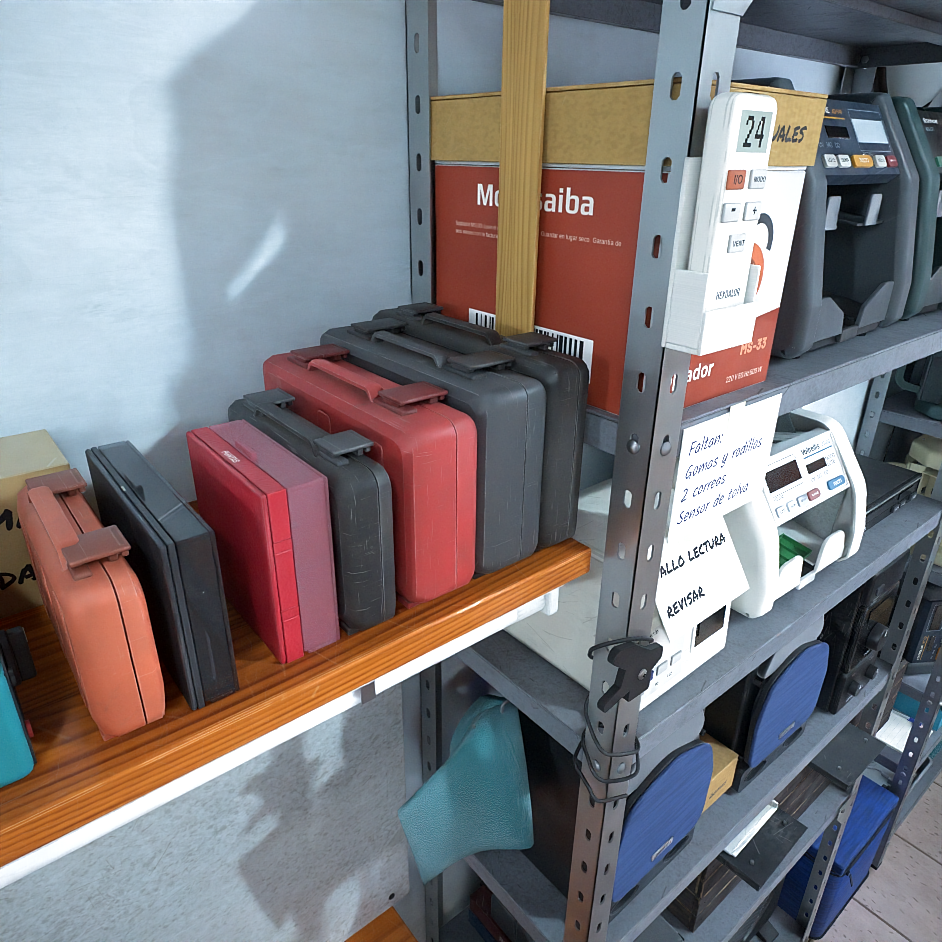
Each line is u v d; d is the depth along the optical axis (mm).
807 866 1724
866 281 834
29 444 520
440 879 1150
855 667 1197
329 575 475
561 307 590
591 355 577
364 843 978
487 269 651
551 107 540
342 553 451
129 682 378
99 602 354
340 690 460
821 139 679
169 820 751
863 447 1698
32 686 434
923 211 835
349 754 898
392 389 497
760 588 850
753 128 439
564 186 555
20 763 363
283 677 445
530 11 519
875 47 1112
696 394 594
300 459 470
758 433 650
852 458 974
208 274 610
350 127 648
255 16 567
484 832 783
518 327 616
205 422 652
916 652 1762
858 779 1448
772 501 862
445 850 786
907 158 782
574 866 771
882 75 1184
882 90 1202
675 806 875
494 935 1146
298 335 683
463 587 539
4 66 479
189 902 808
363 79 641
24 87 489
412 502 468
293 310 672
